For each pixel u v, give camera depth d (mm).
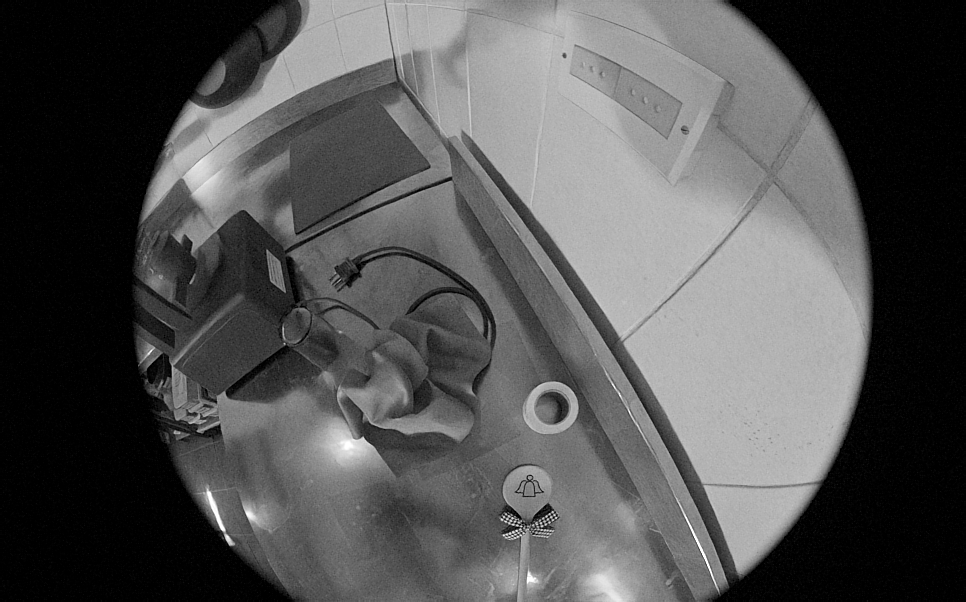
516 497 289
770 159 86
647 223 197
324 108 749
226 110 511
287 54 513
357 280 430
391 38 671
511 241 378
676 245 178
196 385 712
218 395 319
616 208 222
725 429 176
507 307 415
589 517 283
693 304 181
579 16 116
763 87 66
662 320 222
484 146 419
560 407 352
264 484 266
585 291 332
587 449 326
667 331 220
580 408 352
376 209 501
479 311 411
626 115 137
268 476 275
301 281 428
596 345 287
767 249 109
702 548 173
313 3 400
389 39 680
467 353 358
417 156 568
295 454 300
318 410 334
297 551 222
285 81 595
